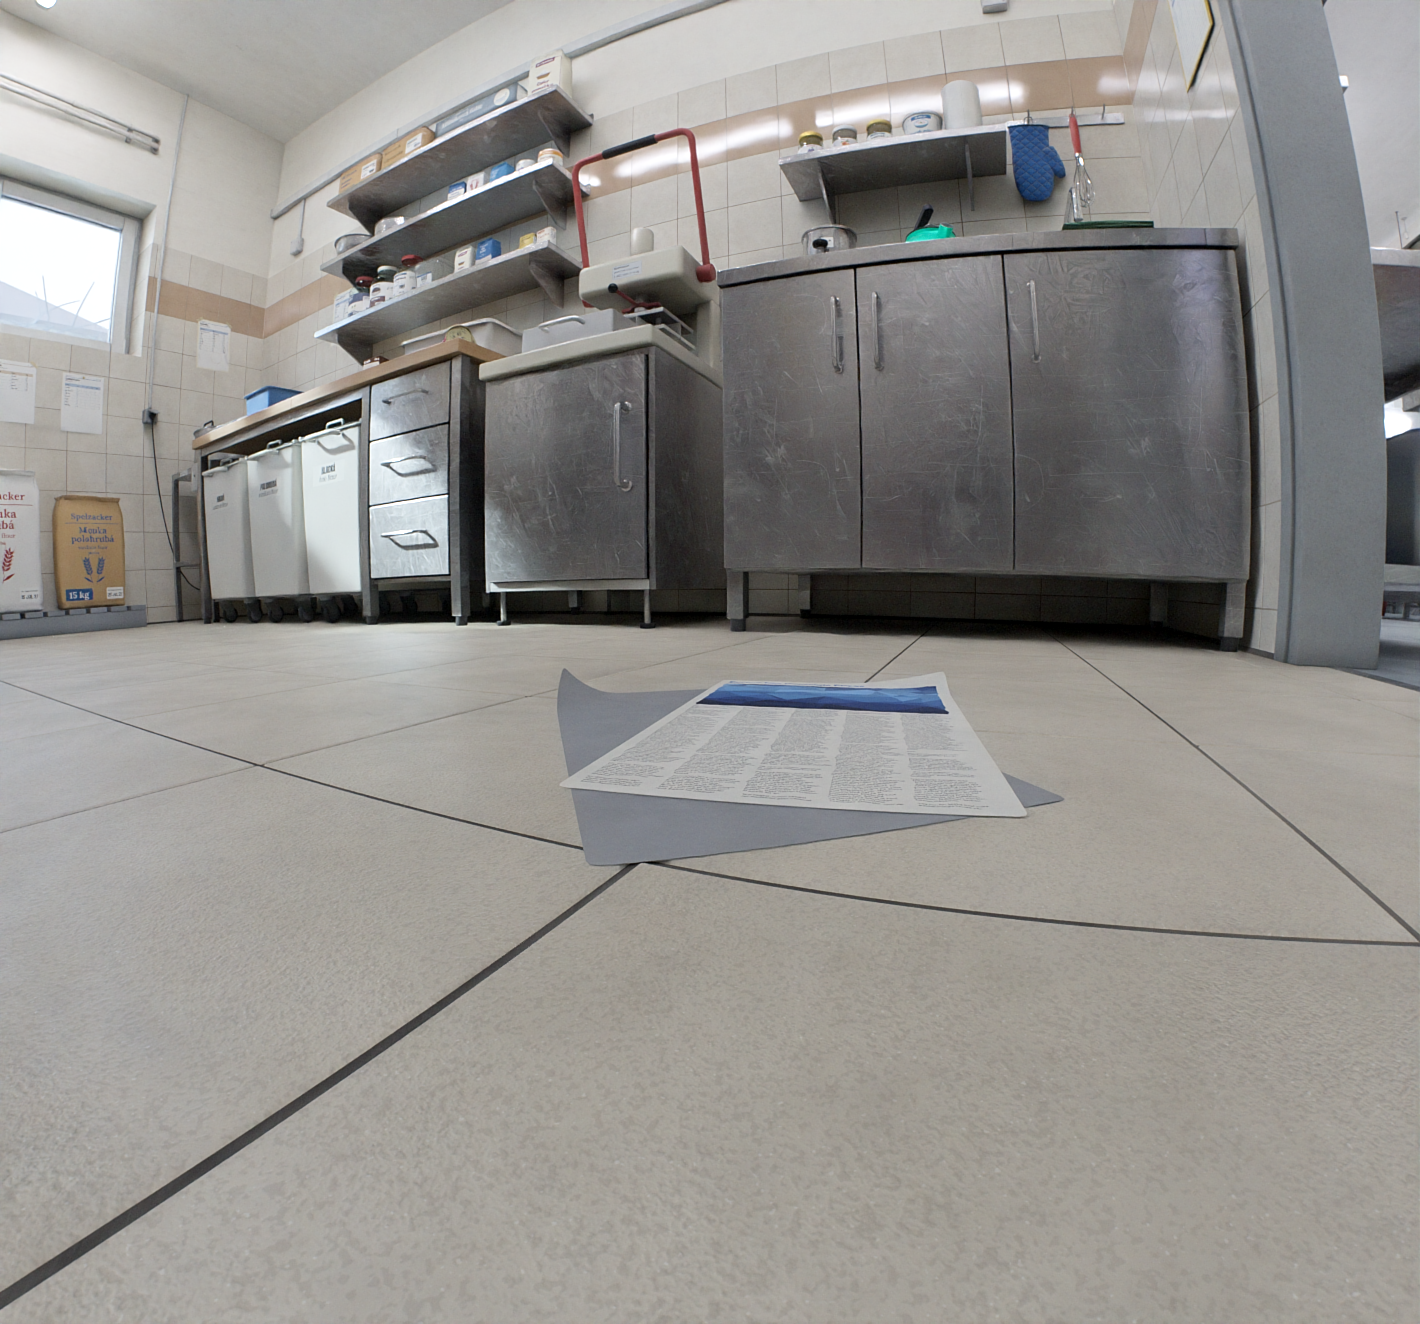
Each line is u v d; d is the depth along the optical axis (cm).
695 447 176.5
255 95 257.1
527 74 227.7
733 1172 11.0
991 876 23.9
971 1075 13.3
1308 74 68.8
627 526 159.1
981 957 18.4
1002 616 188.7
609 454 158.6
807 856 26.8
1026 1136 11.2
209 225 276.8
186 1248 7.7
